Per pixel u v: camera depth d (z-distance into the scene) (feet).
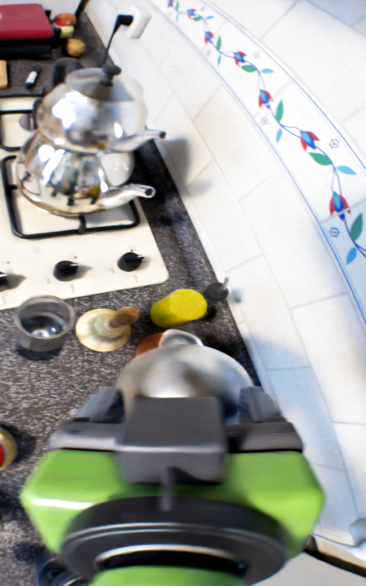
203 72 1.442
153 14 1.572
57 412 1.512
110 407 0.545
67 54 2.306
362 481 1.254
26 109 1.783
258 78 1.178
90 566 0.253
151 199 2.094
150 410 0.366
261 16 0.982
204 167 1.712
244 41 1.134
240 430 0.420
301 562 1.447
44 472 0.323
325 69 0.909
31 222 1.731
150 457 0.296
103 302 1.773
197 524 0.228
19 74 2.046
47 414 1.491
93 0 2.234
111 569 0.214
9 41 1.826
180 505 0.252
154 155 2.018
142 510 0.246
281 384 1.639
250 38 1.099
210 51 1.333
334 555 1.448
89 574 0.259
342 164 1.032
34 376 1.527
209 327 1.960
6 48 1.890
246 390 0.590
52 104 1.051
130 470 0.301
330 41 0.823
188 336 1.633
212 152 1.612
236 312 1.826
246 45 1.138
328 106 0.978
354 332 1.194
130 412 0.363
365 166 0.961
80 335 1.650
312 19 0.815
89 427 0.432
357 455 1.270
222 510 0.251
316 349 1.385
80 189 1.439
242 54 1.182
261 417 0.487
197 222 1.916
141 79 1.969
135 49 1.907
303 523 0.274
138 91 1.090
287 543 0.285
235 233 1.655
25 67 2.090
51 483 0.304
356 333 1.187
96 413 0.507
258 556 0.238
